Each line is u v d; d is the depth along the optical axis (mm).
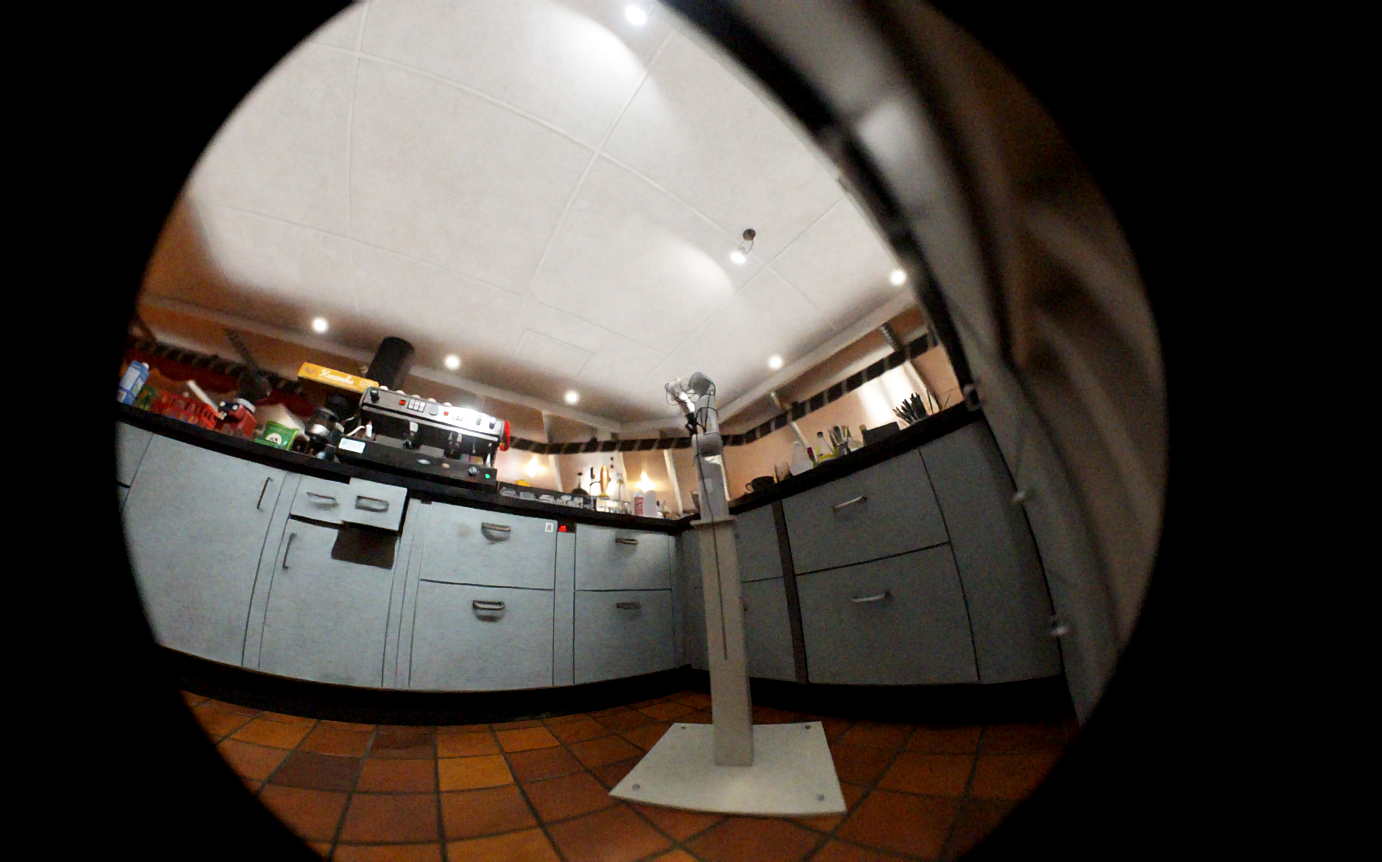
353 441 1029
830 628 918
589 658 1194
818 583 1006
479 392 2666
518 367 2596
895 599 775
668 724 999
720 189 1391
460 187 1275
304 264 1414
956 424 742
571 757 740
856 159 234
